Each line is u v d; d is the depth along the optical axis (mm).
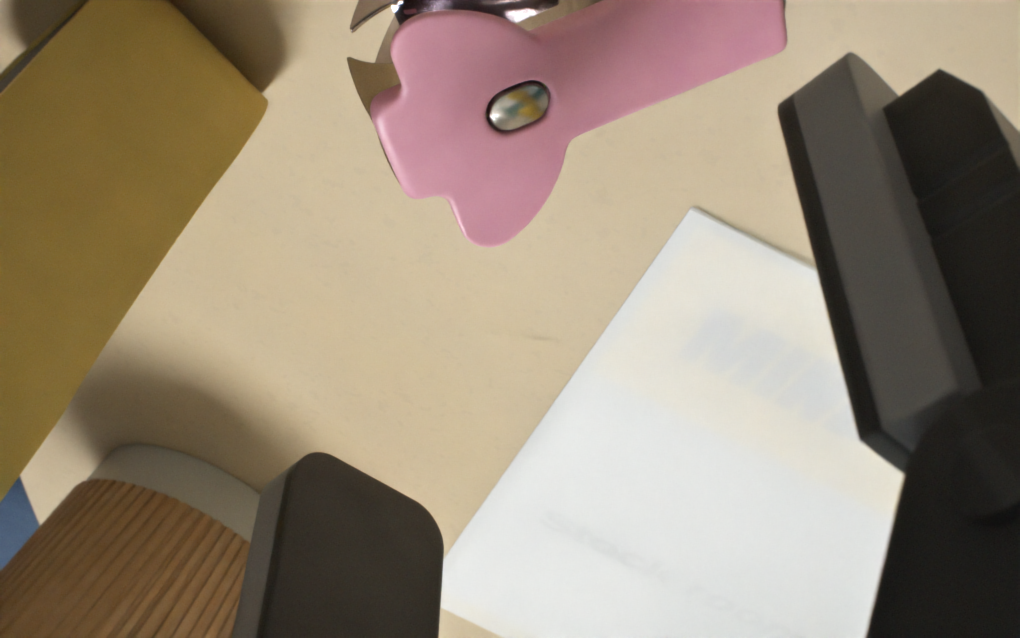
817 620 298
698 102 186
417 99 142
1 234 167
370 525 131
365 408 300
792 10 168
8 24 232
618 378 248
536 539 319
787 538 273
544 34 143
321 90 215
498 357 261
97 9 187
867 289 75
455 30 136
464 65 141
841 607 289
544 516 307
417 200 229
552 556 323
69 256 174
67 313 171
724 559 291
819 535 267
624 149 200
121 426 362
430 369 275
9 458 158
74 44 183
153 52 193
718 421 247
